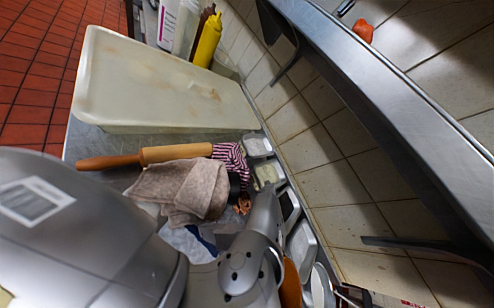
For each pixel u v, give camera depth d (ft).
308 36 0.631
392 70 0.422
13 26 2.519
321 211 1.340
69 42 3.184
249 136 1.425
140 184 0.664
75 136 0.617
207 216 0.725
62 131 2.311
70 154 0.574
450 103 0.683
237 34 2.176
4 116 1.901
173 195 0.718
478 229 0.317
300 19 0.651
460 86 0.650
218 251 0.722
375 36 0.902
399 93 0.414
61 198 0.166
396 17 0.808
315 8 0.590
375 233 0.998
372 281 1.022
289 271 0.665
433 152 0.367
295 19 0.672
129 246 0.187
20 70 2.287
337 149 1.185
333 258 1.267
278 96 1.652
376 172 0.976
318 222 1.372
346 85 1.043
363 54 0.477
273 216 0.450
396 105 0.423
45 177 0.169
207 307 0.208
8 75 2.142
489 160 0.295
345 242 1.175
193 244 0.637
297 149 1.512
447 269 0.721
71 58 3.037
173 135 1.008
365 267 1.058
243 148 1.291
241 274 0.247
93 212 0.182
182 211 0.701
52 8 3.304
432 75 0.723
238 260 0.279
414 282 0.833
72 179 0.192
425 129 0.377
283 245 0.460
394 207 0.905
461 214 0.623
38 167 0.171
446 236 0.722
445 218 0.697
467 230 0.638
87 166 0.532
